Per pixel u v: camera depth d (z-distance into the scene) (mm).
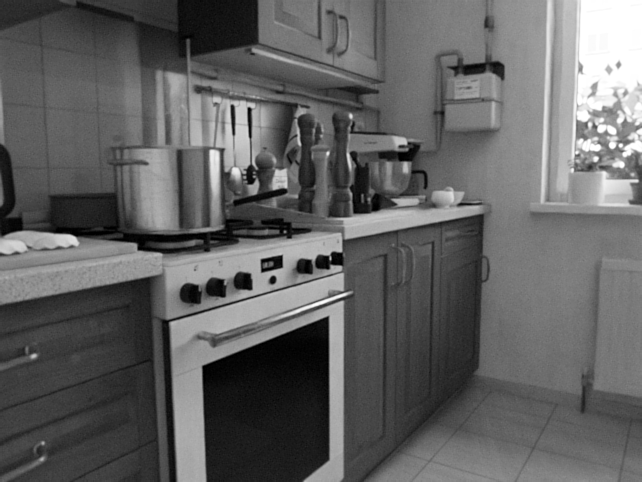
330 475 1449
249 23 1547
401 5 2718
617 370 2246
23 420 780
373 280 1674
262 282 1171
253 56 1708
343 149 1524
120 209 1071
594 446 2075
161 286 955
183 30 1694
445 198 2225
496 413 2382
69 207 1195
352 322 1584
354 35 1975
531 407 2440
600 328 2272
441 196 2228
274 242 1264
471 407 2448
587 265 2363
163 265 948
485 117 2396
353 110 2639
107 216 1211
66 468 841
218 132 1883
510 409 2422
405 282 1832
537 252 2475
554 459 1984
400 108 2777
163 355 994
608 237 2306
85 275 813
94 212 1199
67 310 829
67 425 844
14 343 767
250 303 1132
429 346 2117
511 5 2429
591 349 2387
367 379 1680
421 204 2555
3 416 755
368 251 1633
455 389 2389
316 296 1340
